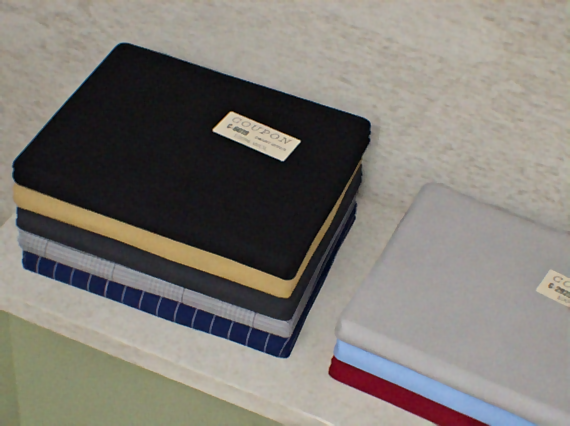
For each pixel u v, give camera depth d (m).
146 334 0.975
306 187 0.946
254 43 1.052
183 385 1.436
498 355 0.902
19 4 1.136
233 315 0.950
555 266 0.977
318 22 1.010
